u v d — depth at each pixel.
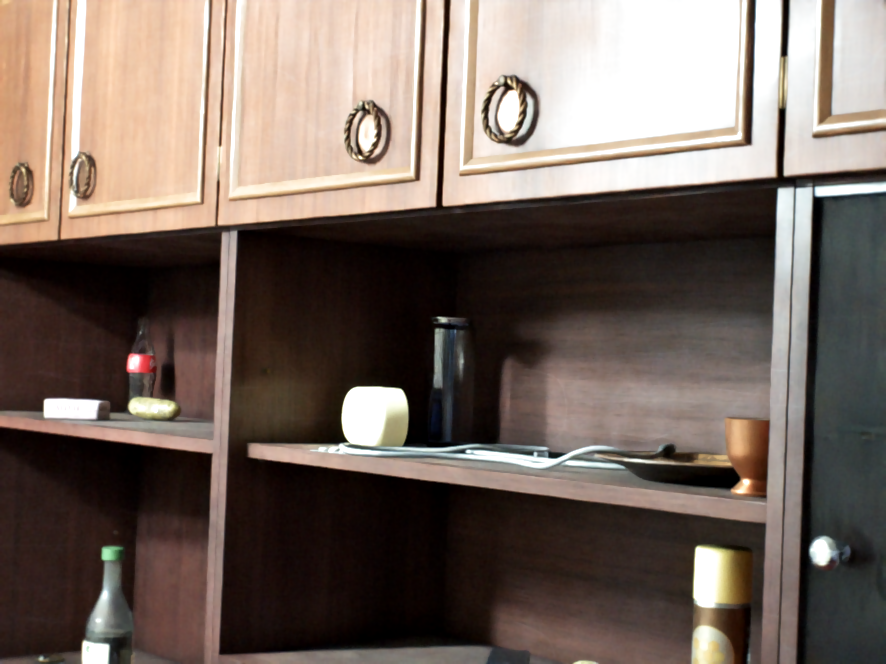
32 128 2.434
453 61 1.640
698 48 1.378
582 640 2.002
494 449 1.927
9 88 2.507
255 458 2.015
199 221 2.028
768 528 1.320
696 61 1.379
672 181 1.394
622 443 1.963
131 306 2.905
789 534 1.303
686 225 1.690
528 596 2.084
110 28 2.245
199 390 2.764
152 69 2.144
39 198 2.403
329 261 2.086
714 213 1.556
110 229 2.218
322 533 2.083
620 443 1.966
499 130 1.579
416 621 2.187
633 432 1.950
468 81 1.613
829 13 1.267
